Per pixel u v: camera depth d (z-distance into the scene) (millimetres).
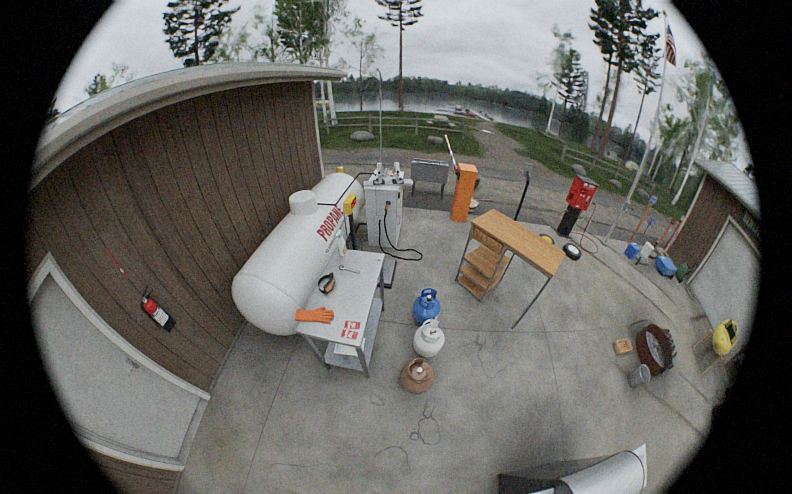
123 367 614
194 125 1193
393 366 1999
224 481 787
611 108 8708
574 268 3016
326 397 1710
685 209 8006
